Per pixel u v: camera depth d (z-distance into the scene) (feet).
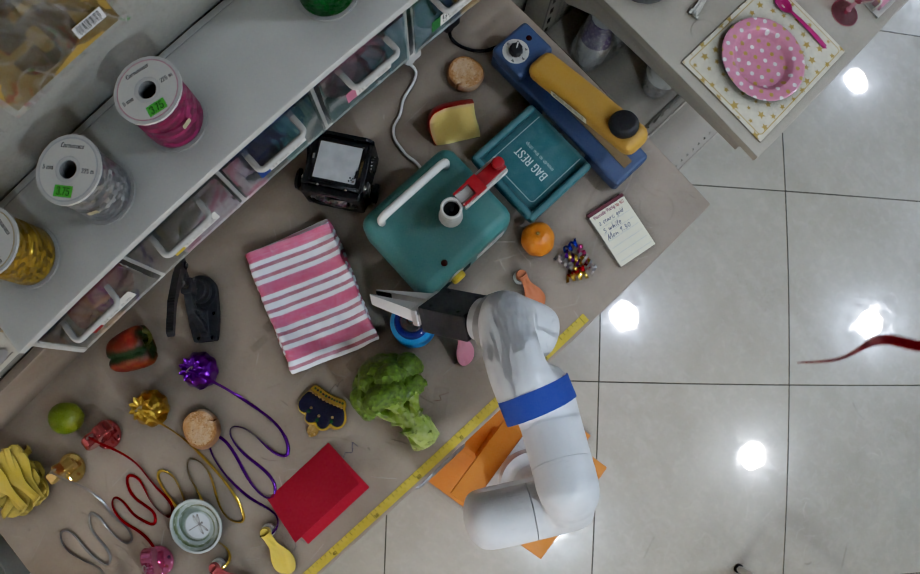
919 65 8.062
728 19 4.961
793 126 7.899
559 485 3.087
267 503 4.381
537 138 4.570
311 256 4.556
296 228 4.616
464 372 4.519
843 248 7.722
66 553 4.296
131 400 4.443
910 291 7.676
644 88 5.925
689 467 7.367
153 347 4.416
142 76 2.532
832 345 7.572
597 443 7.386
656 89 5.742
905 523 7.321
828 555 7.262
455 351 4.535
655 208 4.687
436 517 7.246
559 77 4.398
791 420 7.453
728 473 7.365
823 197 7.796
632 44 5.124
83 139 2.497
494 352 3.258
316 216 4.629
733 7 4.990
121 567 4.297
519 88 4.667
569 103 4.362
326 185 4.271
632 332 7.544
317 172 4.282
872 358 7.563
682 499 7.320
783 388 7.498
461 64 4.722
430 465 4.435
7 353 3.761
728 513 7.308
